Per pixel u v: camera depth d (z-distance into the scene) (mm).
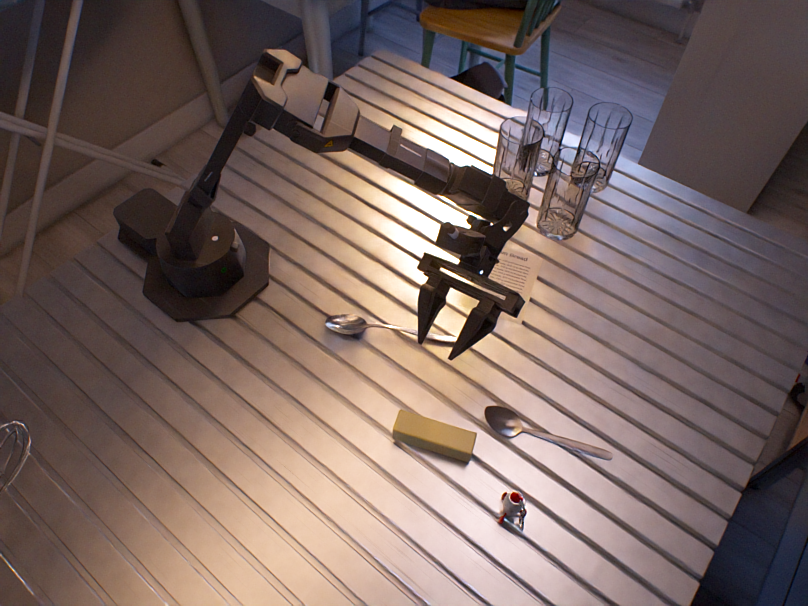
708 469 816
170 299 964
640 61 2631
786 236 1059
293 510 776
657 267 1017
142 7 1930
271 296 980
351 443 831
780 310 968
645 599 714
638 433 839
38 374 894
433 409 860
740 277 1004
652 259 1027
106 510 775
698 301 975
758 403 872
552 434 836
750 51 1583
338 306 968
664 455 820
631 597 716
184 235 862
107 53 1915
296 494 800
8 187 1715
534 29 1946
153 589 721
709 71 1685
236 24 2259
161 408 861
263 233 1062
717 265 1019
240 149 1198
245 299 964
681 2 2578
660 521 768
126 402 867
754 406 864
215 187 855
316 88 714
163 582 725
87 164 2052
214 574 730
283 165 1168
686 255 1033
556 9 2020
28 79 1609
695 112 1786
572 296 983
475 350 921
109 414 855
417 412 858
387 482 798
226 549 747
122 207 1024
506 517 771
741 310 964
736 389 882
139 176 2192
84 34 1826
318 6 1591
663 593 719
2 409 860
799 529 787
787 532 818
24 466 810
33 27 1557
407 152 748
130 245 1032
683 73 1734
